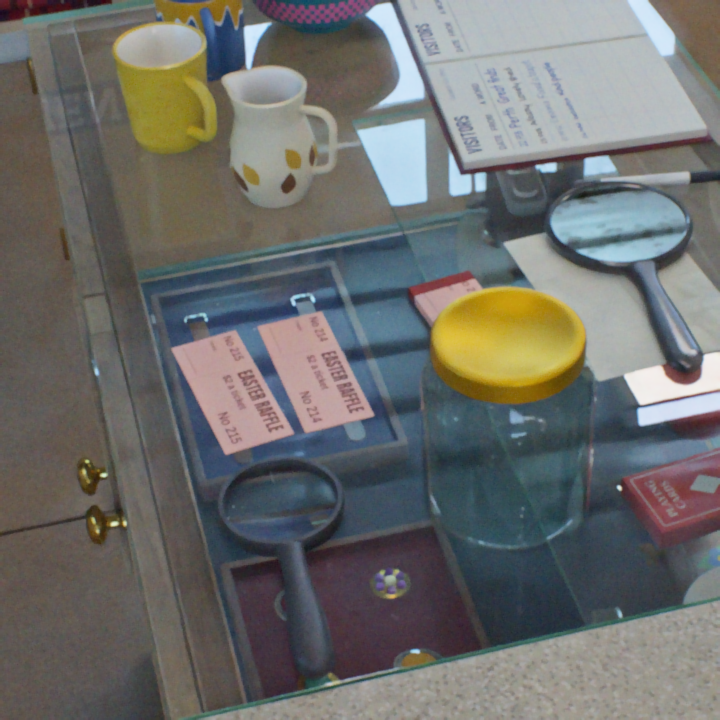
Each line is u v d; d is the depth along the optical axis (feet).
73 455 8.367
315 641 3.393
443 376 3.419
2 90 11.012
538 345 3.425
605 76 5.001
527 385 3.339
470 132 4.807
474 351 3.420
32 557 7.858
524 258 4.410
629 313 4.222
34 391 8.744
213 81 5.146
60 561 7.831
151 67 4.652
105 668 7.341
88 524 4.775
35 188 10.144
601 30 5.204
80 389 8.740
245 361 4.144
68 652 7.418
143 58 4.874
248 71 4.553
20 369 8.882
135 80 4.690
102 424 4.667
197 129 4.782
